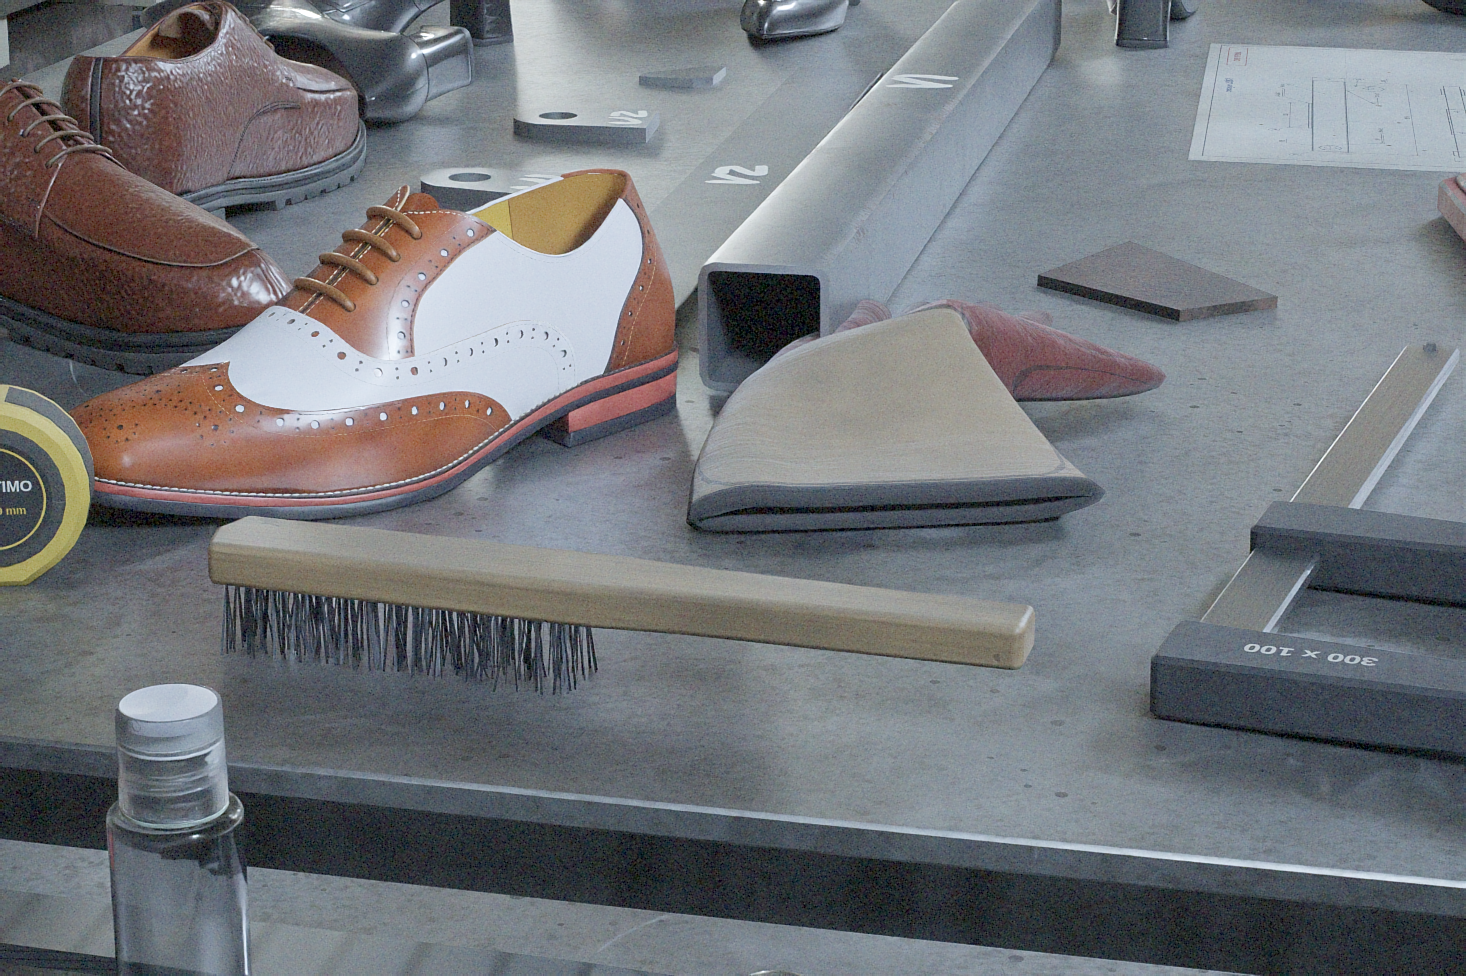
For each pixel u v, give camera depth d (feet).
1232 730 3.181
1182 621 3.287
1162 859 2.891
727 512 3.786
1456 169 5.870
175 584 3.596
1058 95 6.594
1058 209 5.527
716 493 3.778
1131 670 3.344
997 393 4.007
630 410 4.199
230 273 4.394
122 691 3.272
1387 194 5.664
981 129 5.793
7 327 4.711
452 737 3.155
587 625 3.221
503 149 6.018
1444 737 3.081
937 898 3.105
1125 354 4.278
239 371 3.824
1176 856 2.890
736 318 4.556
